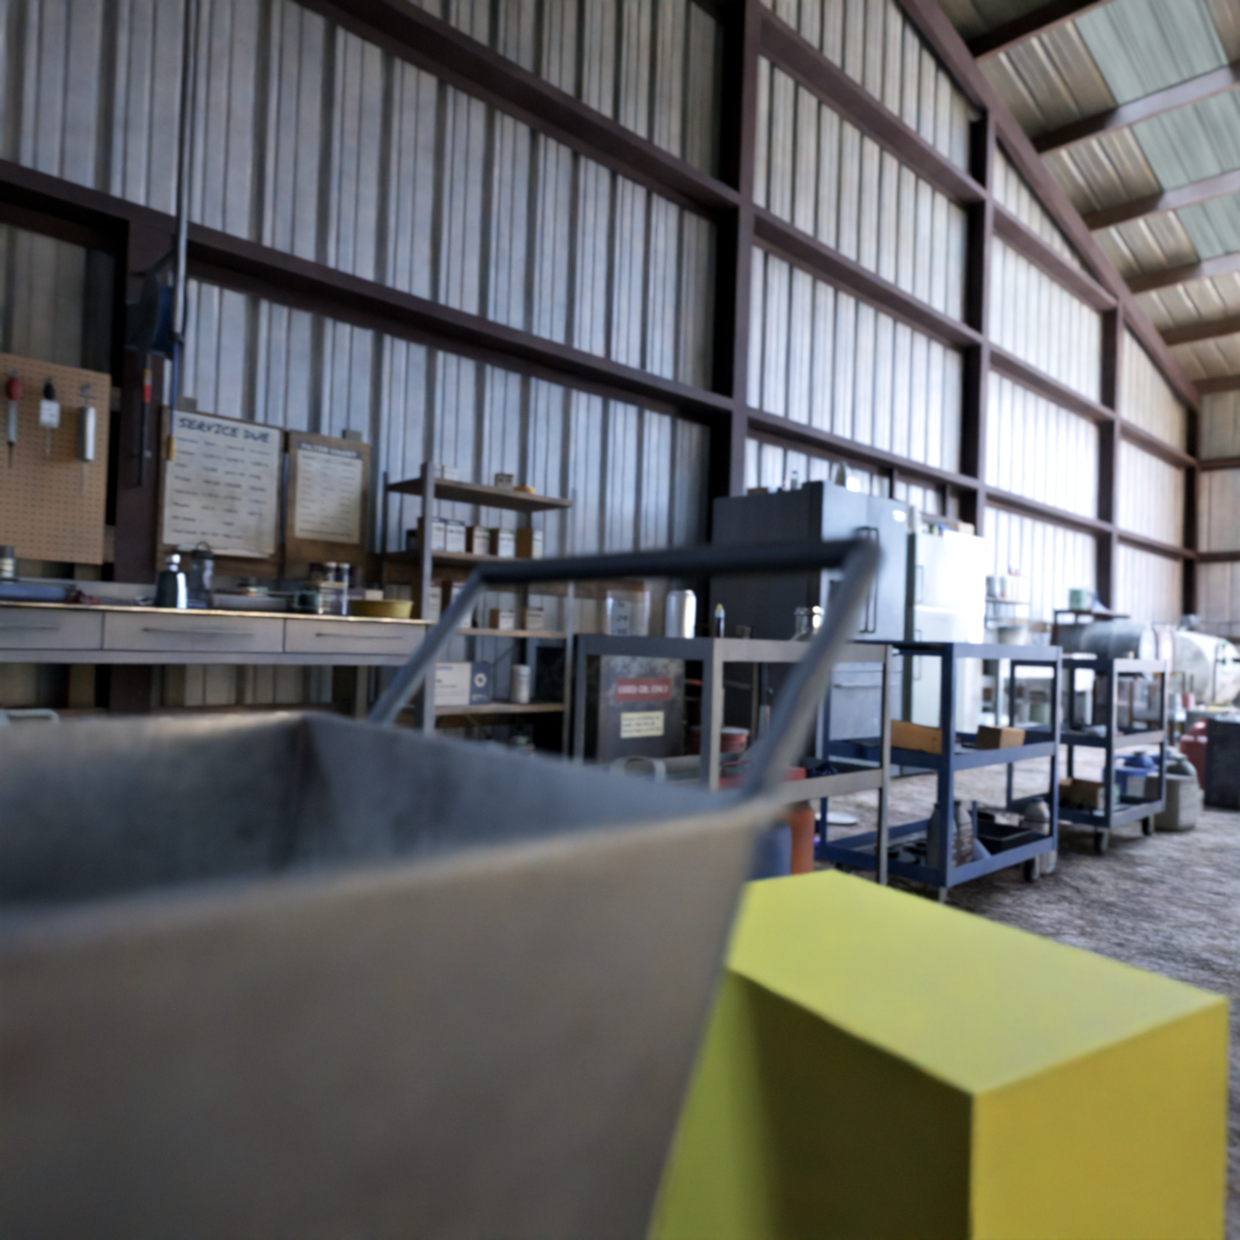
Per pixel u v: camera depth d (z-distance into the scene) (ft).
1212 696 32.782
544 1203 1.392
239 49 12.777
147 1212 0.963
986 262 27.833
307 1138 1.083
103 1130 0.917
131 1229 0.954
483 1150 1.285
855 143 23.838
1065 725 14.761
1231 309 38.329
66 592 9.887
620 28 17.954
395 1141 1.174
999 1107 2.380
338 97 13.812
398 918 1.120
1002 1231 2.389
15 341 10.969
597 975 1.388
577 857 1.316
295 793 2.976
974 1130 2.325
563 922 1.318
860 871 11.073
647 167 18.100
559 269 16.880
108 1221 0.936
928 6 25.144
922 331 26.399
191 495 11.725
